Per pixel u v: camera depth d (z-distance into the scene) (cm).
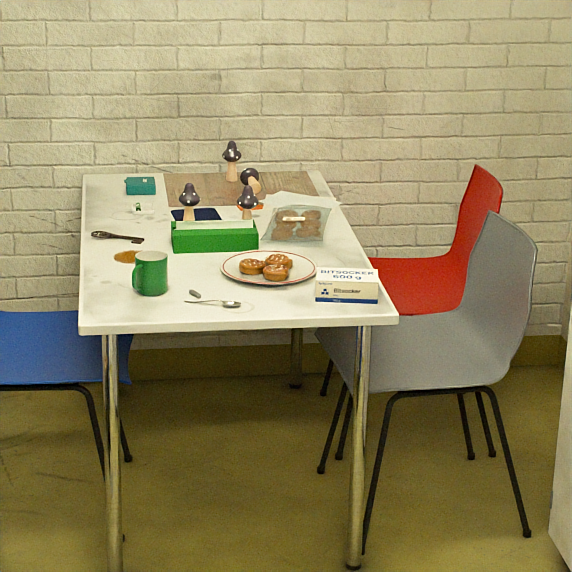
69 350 356.0
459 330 369.3
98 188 398.9
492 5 413.4
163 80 408.2
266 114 416.3
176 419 416.5
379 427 414.0
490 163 432.0
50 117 407.7
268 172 417.8
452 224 438.0
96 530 355.9
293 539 353.4
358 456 328.8
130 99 408.9
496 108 425.6
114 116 410.2
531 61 421.5
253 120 416.4
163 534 354.5
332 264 341.7
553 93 426.3
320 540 353.2
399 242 437.8
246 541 352.0
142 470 386.2
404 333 368.8
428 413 423.7
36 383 331.7
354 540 337.3
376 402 430.3
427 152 427.8
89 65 403.6
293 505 369.5
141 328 303.4
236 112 414.8
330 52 411.9
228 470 387.0
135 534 354.3
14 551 346.0
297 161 423.1
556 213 441.5
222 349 443.0
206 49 406.5
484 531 359.1
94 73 404.6
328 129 420.7
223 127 415.9
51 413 418.9
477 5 412.8
